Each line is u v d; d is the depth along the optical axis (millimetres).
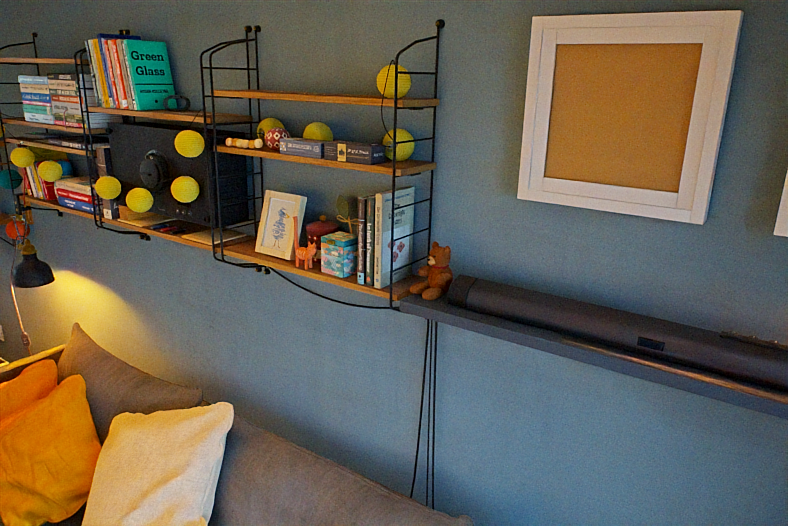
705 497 1239
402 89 1295
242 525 1613
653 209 1130
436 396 1581
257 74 1661
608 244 1233
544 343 1156
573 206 1256
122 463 1676
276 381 1943
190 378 2222
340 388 1781
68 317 2663
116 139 1879
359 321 1675
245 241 1772
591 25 1116
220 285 1993
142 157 1823
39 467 1794
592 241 1250
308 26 1540
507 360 1433
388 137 1384
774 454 1145
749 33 1016
